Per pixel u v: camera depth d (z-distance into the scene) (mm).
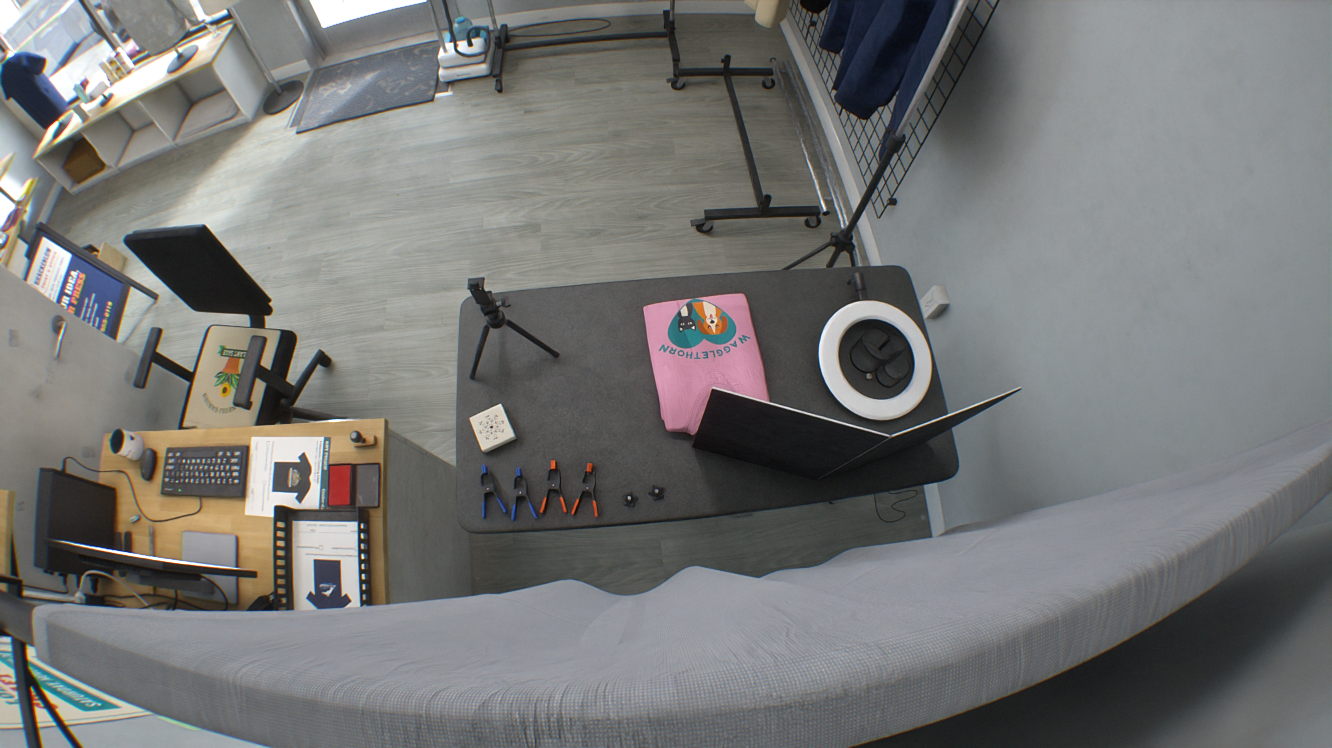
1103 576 172
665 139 2538
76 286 1635
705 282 1409
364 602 1054
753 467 1239
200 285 1348
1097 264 1001
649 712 153
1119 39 752
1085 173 985
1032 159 1170
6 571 520
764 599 314
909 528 1895
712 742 150
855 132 2177
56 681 327
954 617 185
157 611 243
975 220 1490
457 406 1277
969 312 1593
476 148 2513
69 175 2392
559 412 1277
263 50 2556
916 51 1161
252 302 1440
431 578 1428
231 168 2525
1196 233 690
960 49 1358
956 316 1674
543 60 2768
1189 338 743
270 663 166
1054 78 1003
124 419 1382
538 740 149
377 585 1112
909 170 1848
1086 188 993
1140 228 845
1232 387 633
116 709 341
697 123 2584
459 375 1305
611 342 1344
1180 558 165
